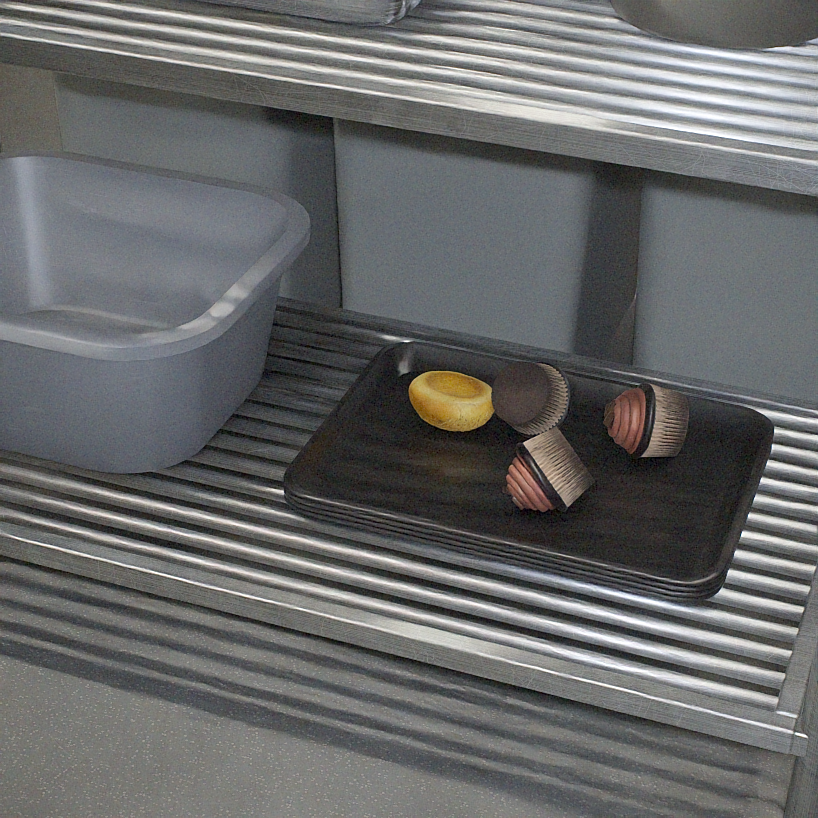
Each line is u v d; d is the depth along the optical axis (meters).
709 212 1.640
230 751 1.422
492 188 1.707
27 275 1.694
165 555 1.383
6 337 1.384
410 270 1.790
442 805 1.376
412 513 1.403
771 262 1.645
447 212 1.739
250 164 1.791
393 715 1.464
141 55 1.135
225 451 1.800
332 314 1.721
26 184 1.666
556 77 1.131
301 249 1.527
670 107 1.085
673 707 1.245
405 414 1.531
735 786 1.401
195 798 1.376
